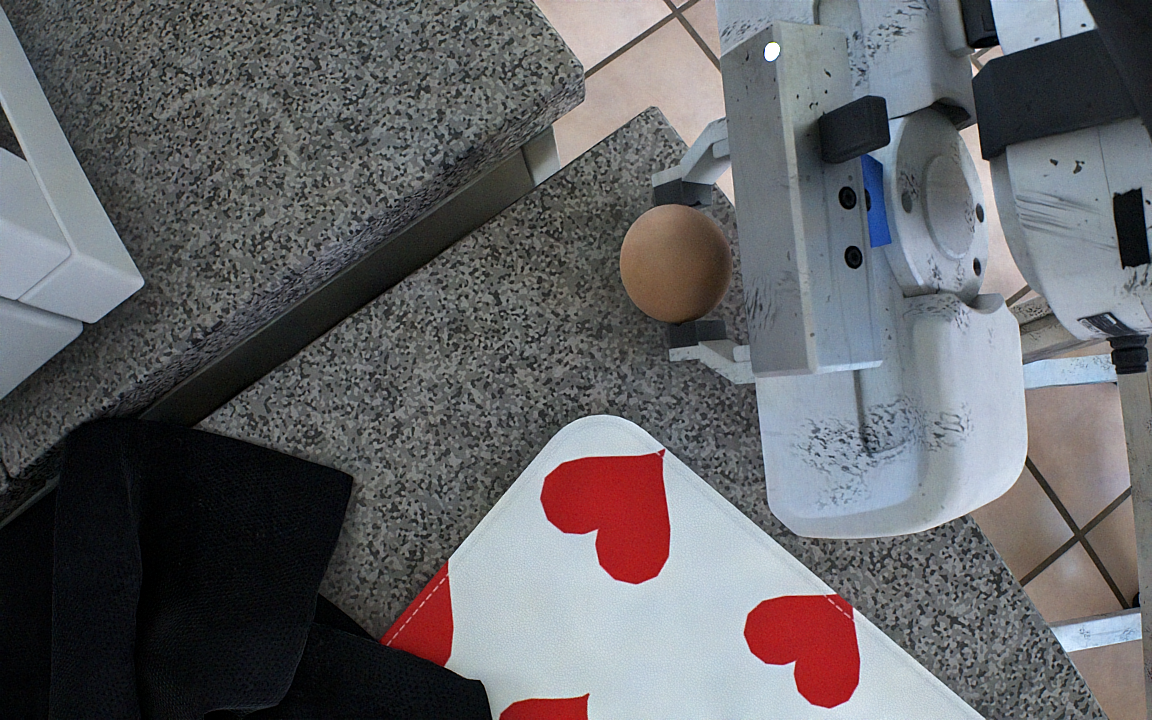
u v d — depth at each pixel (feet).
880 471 0.820
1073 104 0.578
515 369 1.132
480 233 1.160
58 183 0.969
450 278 1.154
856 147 0.647
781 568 1.065
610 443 1.097
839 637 1.050
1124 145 0.564
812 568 1.078
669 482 1.087
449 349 1.141
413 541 1.109
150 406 1.186
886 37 0.787
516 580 1.080
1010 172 0.632
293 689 1.057
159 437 1.139
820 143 0.680
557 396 1.125
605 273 1.144
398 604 1.099
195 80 1.144
